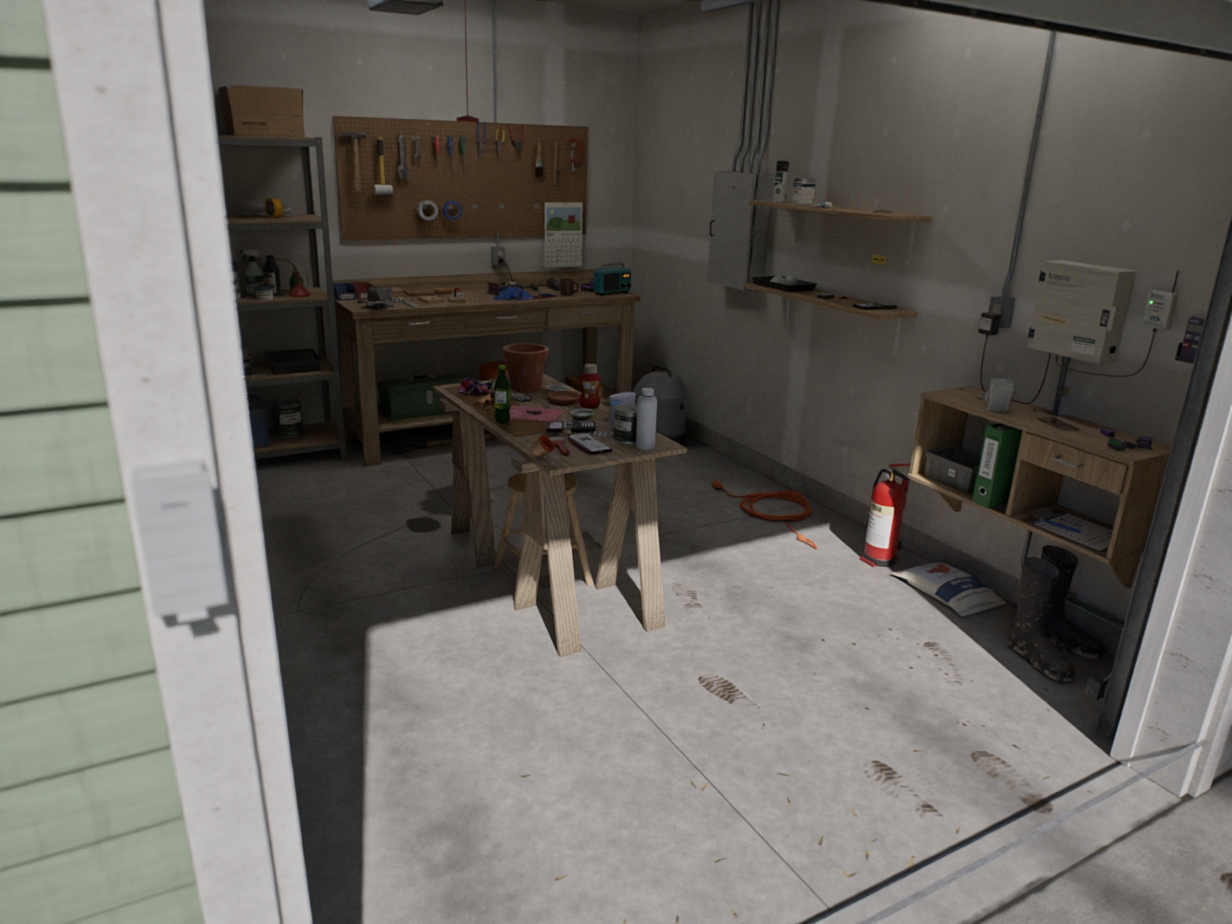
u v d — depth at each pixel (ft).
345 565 12.539
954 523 12.784
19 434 2.668
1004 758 8.922
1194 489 7.861
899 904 6.310
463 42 16.559
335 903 6.950
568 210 18.523
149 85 2.488
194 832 3.304
